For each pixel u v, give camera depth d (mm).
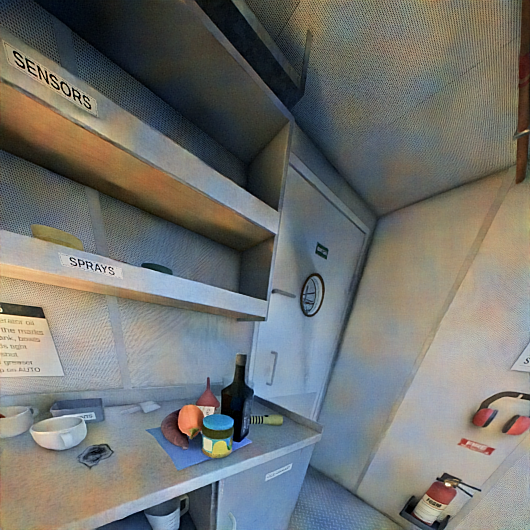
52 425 501
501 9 462
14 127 380
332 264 1153
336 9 486
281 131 580
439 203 1001
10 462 423
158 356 804
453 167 851
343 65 581
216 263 786
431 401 1163
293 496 849
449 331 1052
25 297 540
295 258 990
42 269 400
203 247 737
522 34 451
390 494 1443
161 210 593
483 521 1074
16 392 606
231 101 523
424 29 502
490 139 731
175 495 417
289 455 669
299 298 1114
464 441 1078
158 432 609
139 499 368
